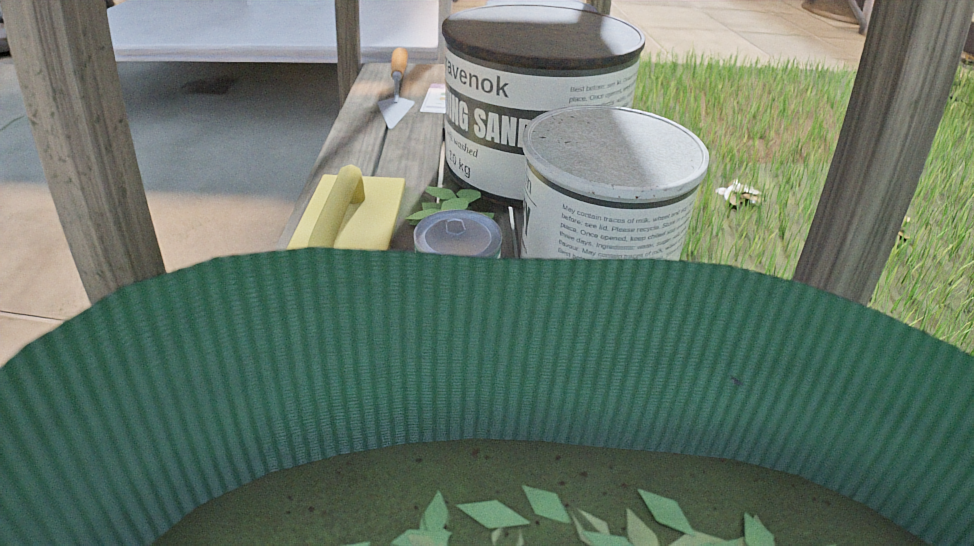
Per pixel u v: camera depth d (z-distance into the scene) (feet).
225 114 4.822
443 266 0.799
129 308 0.628
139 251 1.128
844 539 0.758
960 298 2.732
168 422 0.719
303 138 4.459
